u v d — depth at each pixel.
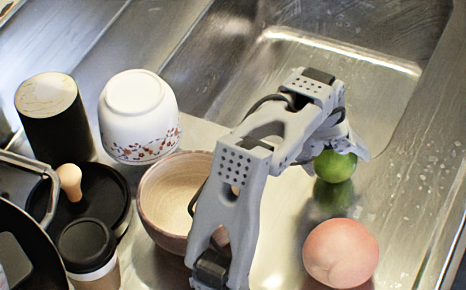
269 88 1.352
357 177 1.001
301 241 0.947
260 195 0.737
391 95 1.321
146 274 0.933
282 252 0.939
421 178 0.993
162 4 1.240
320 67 1.374
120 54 1.175
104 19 1.203
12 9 1.007
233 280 0.758
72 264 0.825
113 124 0.954
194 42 1.220
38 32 1.066
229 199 0.745
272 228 0.962
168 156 0.944
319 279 0.885
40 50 1.082
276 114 0.790
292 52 1.402
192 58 1.229
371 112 1.301
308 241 0.877
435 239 0.932
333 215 0.967
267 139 1.281
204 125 1.074
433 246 0.925
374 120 1.289
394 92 1.325
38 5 1.046
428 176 0.994
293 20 1.417
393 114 1.294
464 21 1.167
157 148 0.979
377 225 0.954
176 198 0.971
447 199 0.970
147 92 0.968
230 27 1.323
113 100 0.961
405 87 1.330
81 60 1.172
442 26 1.252
